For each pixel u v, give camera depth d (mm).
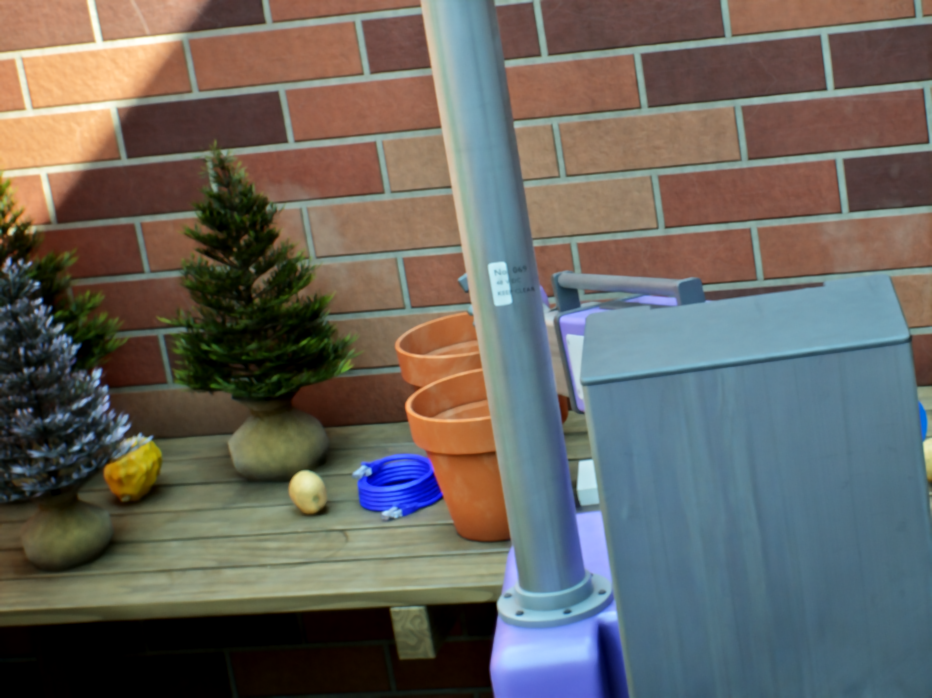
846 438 1505
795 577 1532
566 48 2721
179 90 2828
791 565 1529
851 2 2642
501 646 1697
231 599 2400
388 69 2770
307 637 3025
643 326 1586
